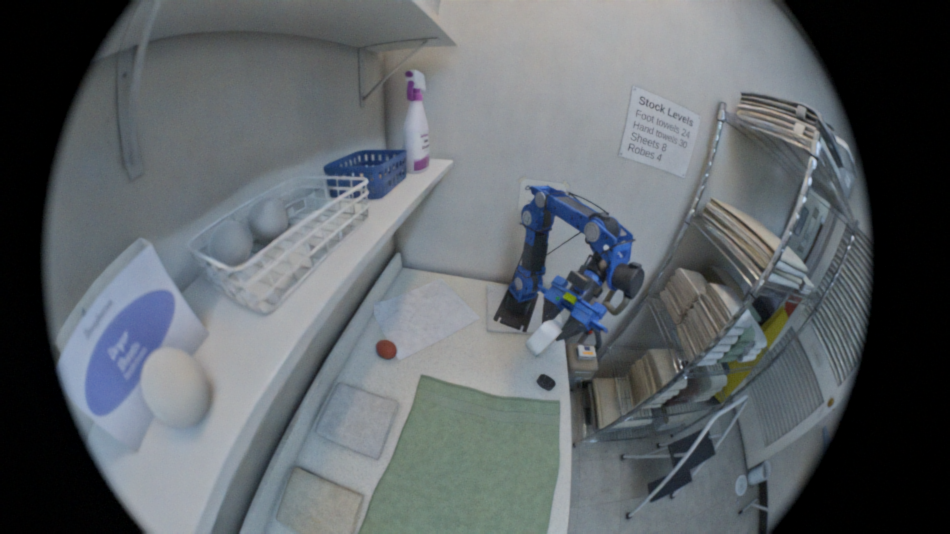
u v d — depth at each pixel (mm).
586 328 437
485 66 571
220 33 131
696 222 659
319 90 403
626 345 1128
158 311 103
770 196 439
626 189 686
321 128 453
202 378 105
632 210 720
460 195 841
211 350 152
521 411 570
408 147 544
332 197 452
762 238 306
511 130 674
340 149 545
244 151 279
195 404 86
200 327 153
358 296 776
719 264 712
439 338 772
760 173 424
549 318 499
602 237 437
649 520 555
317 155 468
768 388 638
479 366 694
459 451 480
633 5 321
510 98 616
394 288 958
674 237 724
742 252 389
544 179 743
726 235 465
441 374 667
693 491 574
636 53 422
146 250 90
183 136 159
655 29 344
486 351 739
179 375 82
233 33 153
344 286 259
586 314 434
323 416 496
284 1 140
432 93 648
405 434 507
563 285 509
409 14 284
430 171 614
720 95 367
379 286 863
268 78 267
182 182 181
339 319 671
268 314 203
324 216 385
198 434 85
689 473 600
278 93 304
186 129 160
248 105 253
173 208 174
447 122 697
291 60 295
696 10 218
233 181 274
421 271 1055
